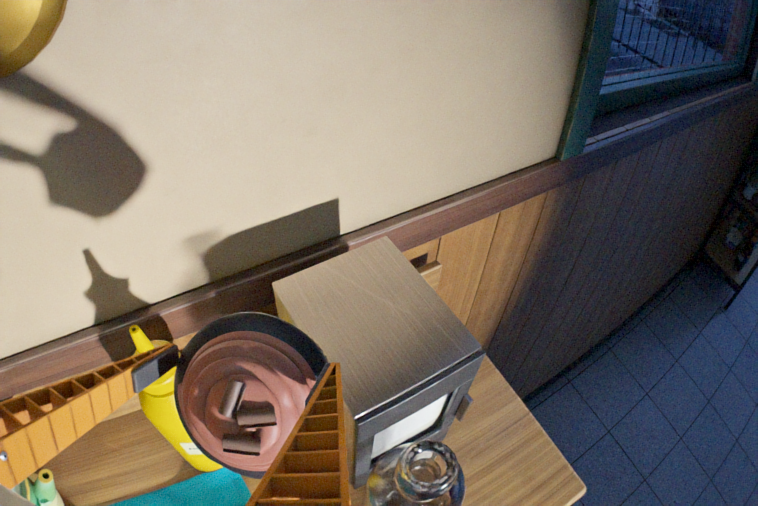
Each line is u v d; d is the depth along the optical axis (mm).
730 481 1029
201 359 151
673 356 1513
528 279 726
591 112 489
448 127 413
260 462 144
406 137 397
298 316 312
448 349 289
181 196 331
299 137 347
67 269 318
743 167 1375
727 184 1376
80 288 335
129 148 286
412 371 279
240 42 276
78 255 316
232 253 391
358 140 375
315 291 327
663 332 1607
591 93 464
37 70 219
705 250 1736
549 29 386
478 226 543
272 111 322
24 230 278
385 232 445
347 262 346
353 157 385
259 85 304
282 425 143
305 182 379
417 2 312
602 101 597
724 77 833
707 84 789
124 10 226
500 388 442
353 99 347
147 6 231
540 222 619
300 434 105
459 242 546
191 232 357
